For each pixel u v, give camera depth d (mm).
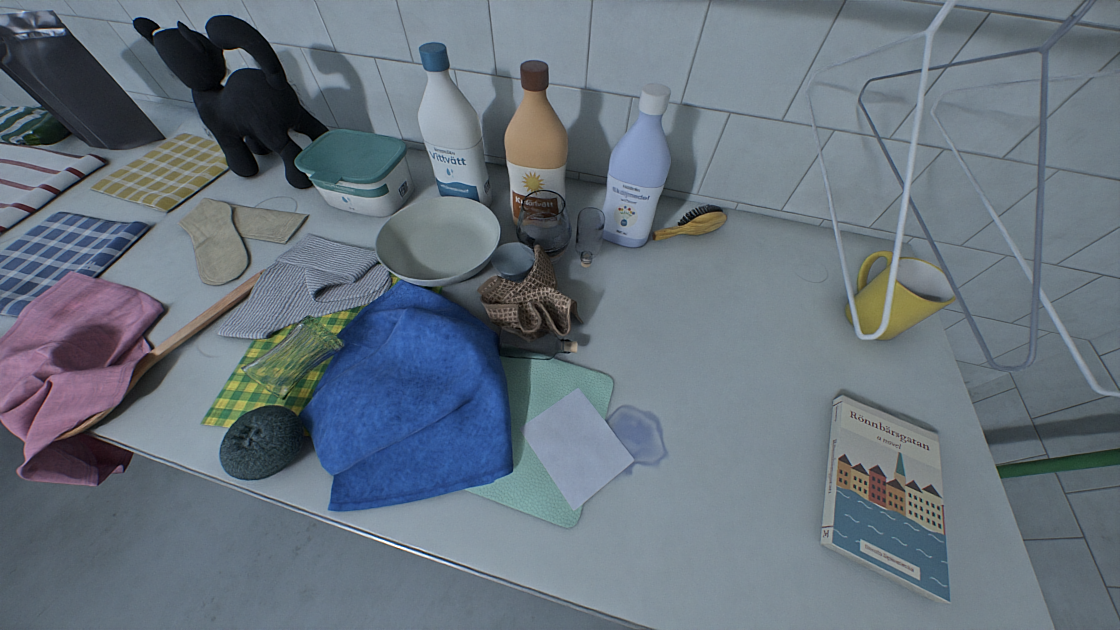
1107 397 648
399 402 404
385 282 540
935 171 534
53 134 709
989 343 768
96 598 1012
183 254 574
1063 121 448
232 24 486
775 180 611
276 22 616
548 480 399
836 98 496
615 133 620
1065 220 537
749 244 619
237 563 1072
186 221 599
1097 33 381
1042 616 342
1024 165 497
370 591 1045
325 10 580
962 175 528
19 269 544
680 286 563
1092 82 412
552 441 422
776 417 449
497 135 683
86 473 429
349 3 562
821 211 633
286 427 389
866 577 358
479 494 389
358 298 525
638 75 539
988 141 487
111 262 557
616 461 414
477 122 529
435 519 378
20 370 450
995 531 383
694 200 683
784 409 455
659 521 382
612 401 456
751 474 411
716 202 674
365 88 675
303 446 415
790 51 468
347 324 506
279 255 578
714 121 562
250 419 387
